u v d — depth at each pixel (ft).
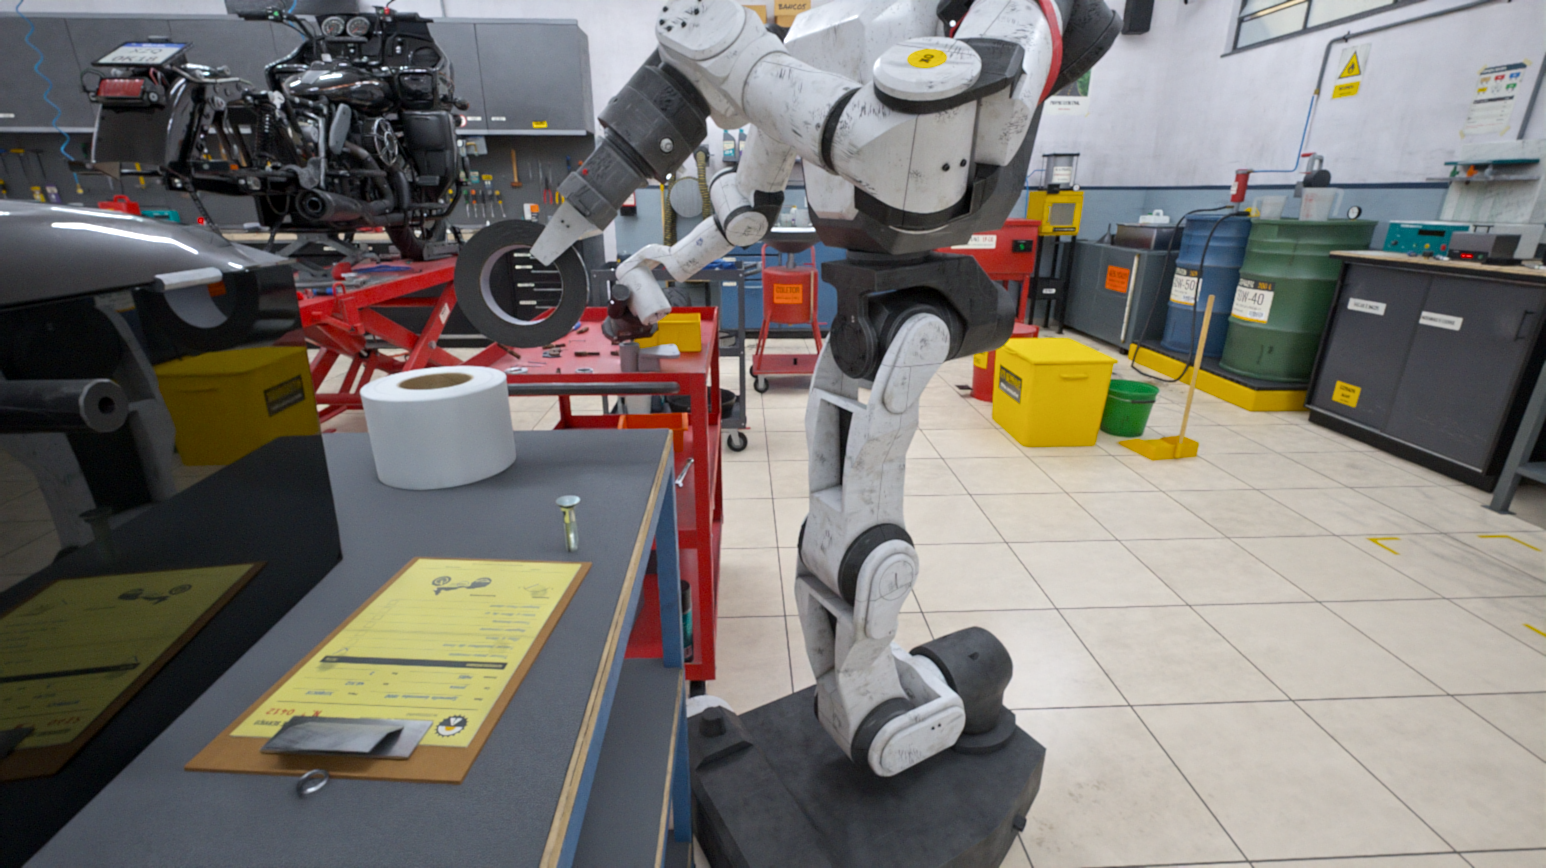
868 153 1.722
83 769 1.207
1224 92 16.531
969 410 12.760
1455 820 4.430
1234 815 4.463
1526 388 8.753
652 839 2.574
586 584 1.901
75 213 1.339
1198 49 17.443
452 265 13.035
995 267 18.376
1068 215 19.113
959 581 7.144
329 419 12.178
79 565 1.207
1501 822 4.416
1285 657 5.982
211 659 1.506
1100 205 19.842
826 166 1.879
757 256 17.958
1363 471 9.990
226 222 18.815
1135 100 18.942
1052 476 9.794
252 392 1.651
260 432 1.676
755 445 10.974
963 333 3.281
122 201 18.516
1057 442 10.892
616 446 2.933
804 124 1.823
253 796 1.233
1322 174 12.775
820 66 2.694
